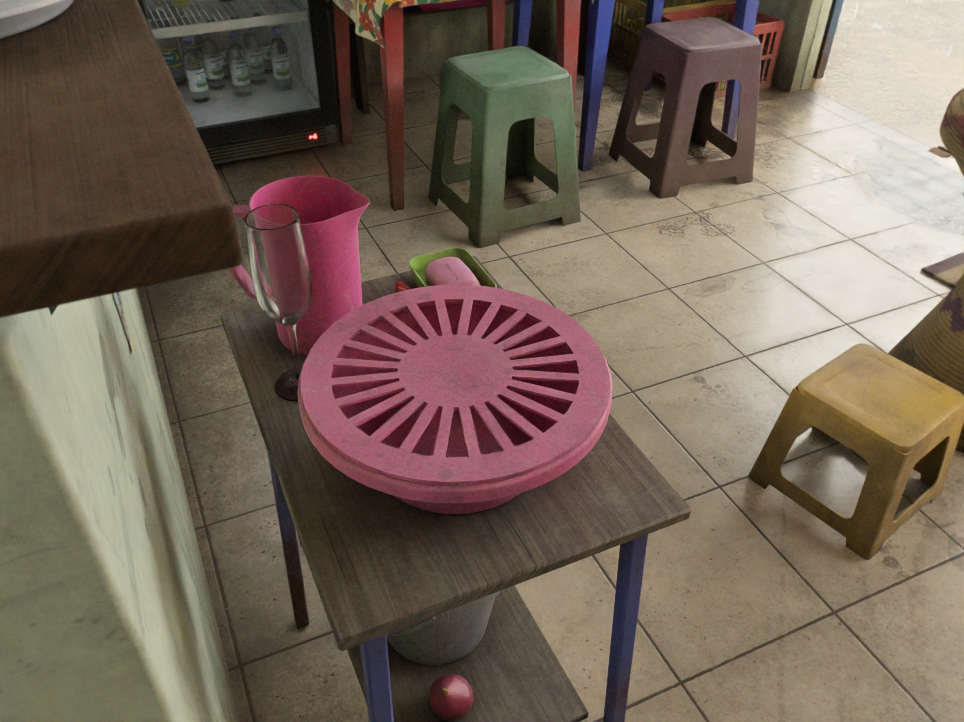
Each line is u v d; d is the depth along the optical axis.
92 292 0.328
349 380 0.773
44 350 0.433
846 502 1.673
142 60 0.463
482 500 0.684
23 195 0.337
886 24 4.186
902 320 2.166
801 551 1.576
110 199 0.335
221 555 1.564
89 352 0.642
